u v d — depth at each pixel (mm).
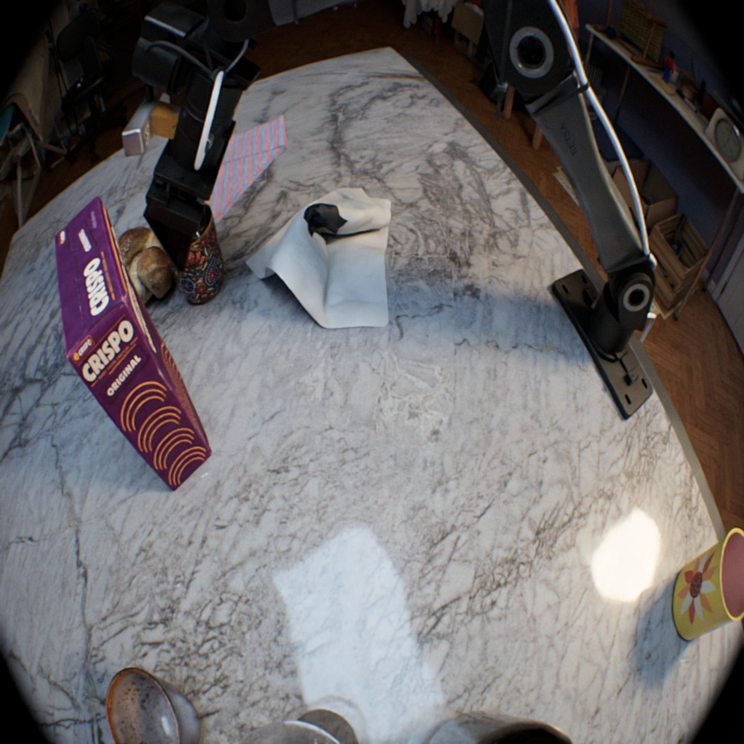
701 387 1313
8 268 599
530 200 619
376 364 477
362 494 410
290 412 450
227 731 298
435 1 2349
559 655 328
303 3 253
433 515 400
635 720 278
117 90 2662
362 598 364
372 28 2779
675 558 356
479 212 598
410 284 530
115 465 415
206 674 322
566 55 232
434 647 342
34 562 345
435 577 372
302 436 437
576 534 383
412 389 462
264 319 506
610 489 403
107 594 346
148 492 403
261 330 498
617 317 417
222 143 379
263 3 255
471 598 362
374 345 488
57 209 668
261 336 494
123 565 363
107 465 414
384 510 403
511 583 366
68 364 479
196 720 277
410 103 751
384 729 307
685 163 1498
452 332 497
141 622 338
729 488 1094
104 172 705
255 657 335
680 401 1285
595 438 432
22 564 339
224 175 641
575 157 303
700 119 1069
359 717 313
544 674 321
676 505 386
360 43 2604
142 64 287
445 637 346
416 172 639
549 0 220
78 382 465
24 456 409
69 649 306
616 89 1802
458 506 403
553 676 319
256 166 647
